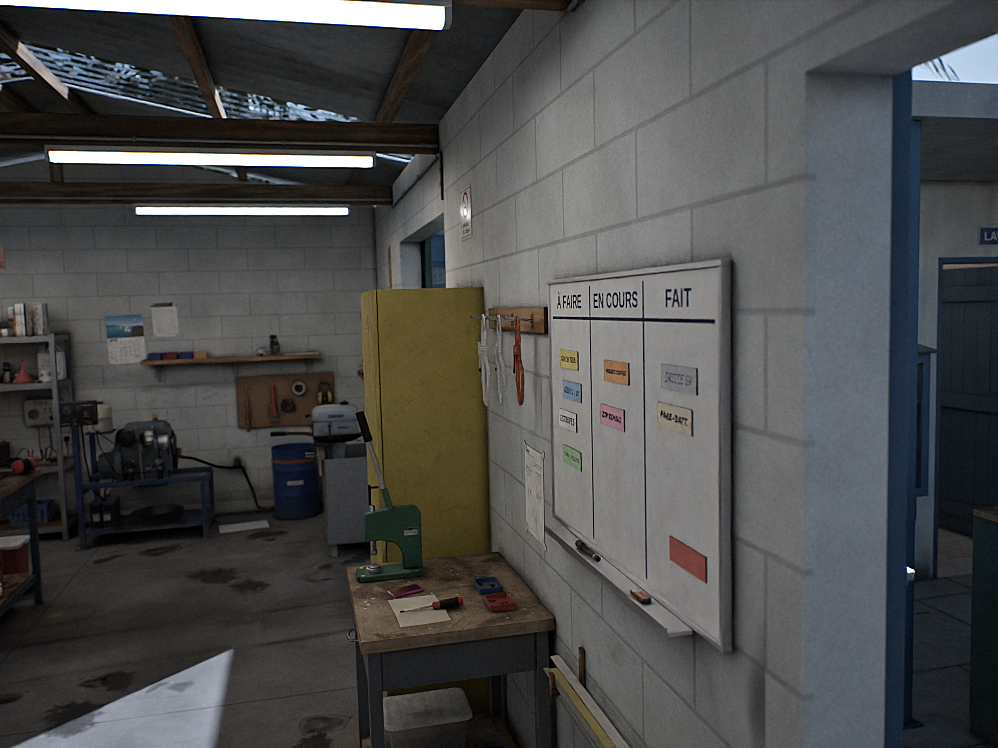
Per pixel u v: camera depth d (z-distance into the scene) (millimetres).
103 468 6470
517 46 2606
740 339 1371
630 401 1800
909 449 3303
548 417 2461
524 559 2811
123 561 5956
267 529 6728
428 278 5731
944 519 6202
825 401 1215
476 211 3297
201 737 3450
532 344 2594
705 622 1504
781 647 1293
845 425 1227
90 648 4408
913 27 986
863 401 1232
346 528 5898
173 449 6670
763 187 1283
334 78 3954
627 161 1797
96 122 3676
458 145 3589
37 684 3991
